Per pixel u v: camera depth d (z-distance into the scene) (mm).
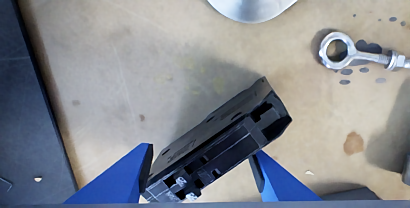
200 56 176
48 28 161
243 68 182
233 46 176
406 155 208
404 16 181
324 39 177
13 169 185
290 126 200
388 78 195
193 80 181
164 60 175
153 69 176
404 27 184
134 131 189
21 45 160
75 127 183
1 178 186
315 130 203
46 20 160
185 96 184
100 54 169
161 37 170
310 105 196
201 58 177
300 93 192
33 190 191
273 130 145
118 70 174
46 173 188
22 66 163
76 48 167
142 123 187
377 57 181
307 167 213
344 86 194
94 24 163
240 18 163
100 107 180
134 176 111
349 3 175
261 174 134
